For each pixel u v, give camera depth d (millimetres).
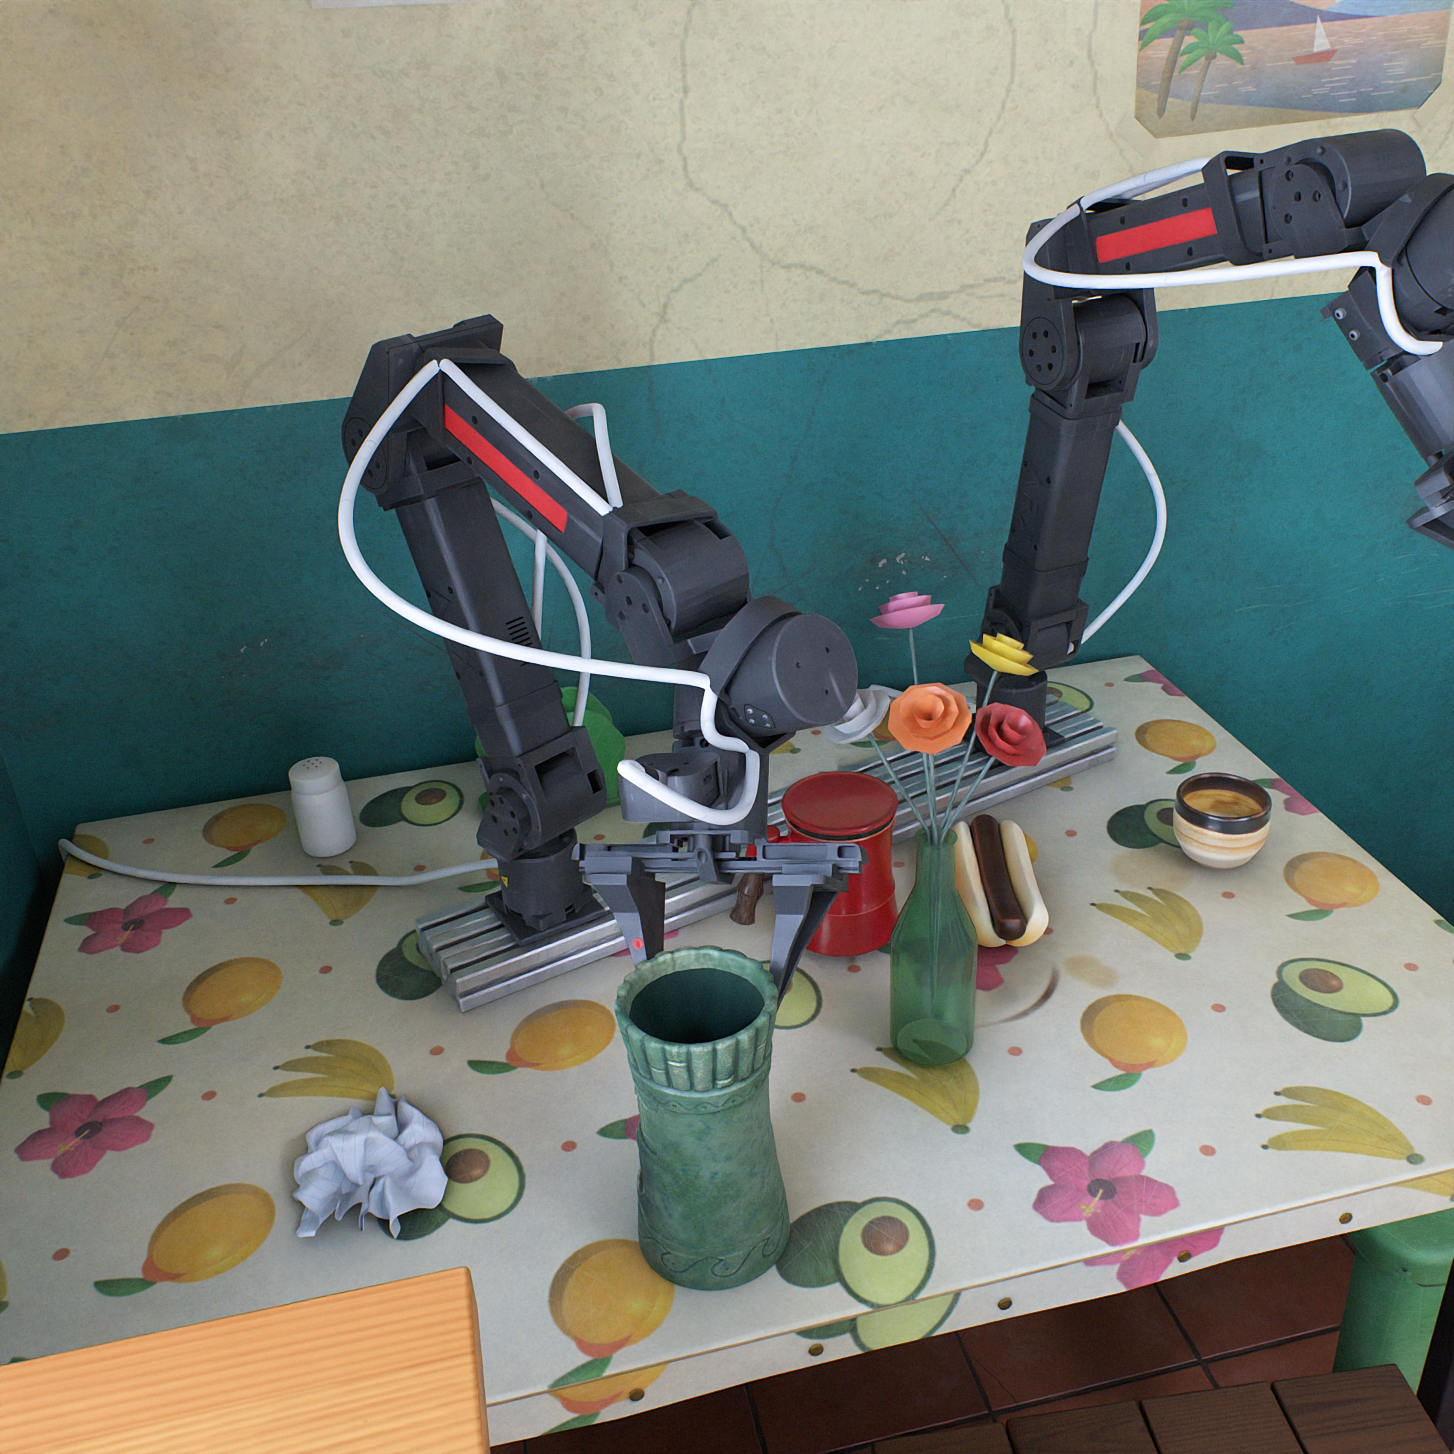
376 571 1288
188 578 1253
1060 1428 1062
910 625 883
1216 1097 934
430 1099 967
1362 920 1090
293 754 1351
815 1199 875
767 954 1088
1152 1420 1064
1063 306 1020
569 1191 890
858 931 1063
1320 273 1366
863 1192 878
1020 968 1059
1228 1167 882
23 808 1315
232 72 1084
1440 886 1785
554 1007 1045
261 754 1344
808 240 1241
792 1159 904
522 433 830
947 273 1282
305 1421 533
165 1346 564
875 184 1232
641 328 1243
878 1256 835
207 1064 1008
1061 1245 836
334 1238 866
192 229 1127
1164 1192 867
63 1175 921
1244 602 1520
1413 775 1689
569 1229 863
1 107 1061
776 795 1230
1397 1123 907
